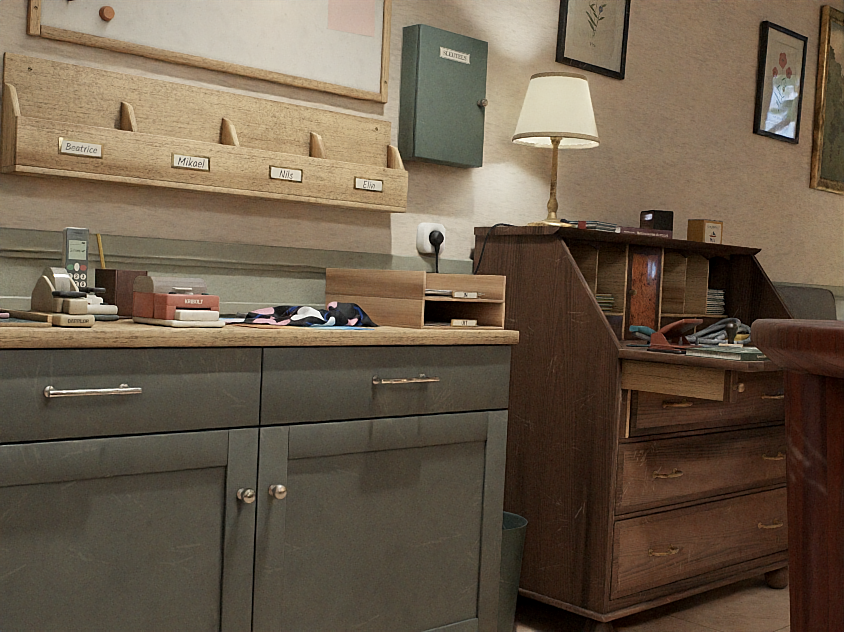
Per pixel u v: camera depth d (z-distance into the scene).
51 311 1.724
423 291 2.243
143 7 2.213
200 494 1.861
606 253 3.081
